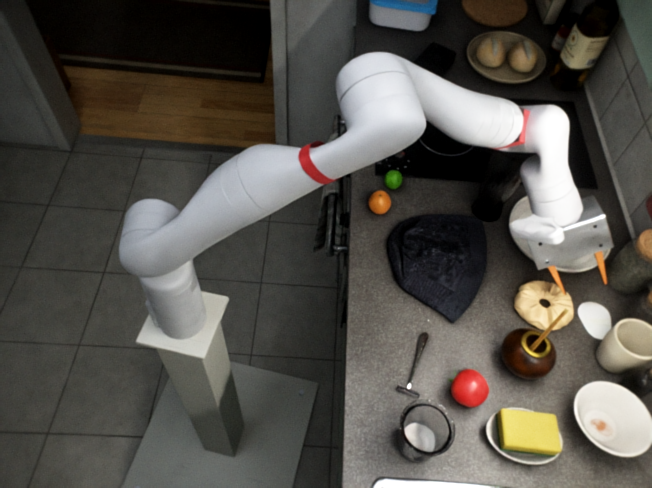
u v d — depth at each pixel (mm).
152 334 1084
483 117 740
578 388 1014
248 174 710
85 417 1836
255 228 2298
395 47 1551
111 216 2294
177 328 1039
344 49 1995
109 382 1904
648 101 1209
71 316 2035
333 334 2043
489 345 1052
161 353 1150
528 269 1155
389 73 628
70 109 2453
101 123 2587
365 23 1605
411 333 1058
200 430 1594
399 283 1109
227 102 2715
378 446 937
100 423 1827
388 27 1600
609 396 968
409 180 1278
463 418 971
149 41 2929
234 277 2160
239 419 1702
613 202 1268
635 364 972
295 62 2051
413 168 1291
